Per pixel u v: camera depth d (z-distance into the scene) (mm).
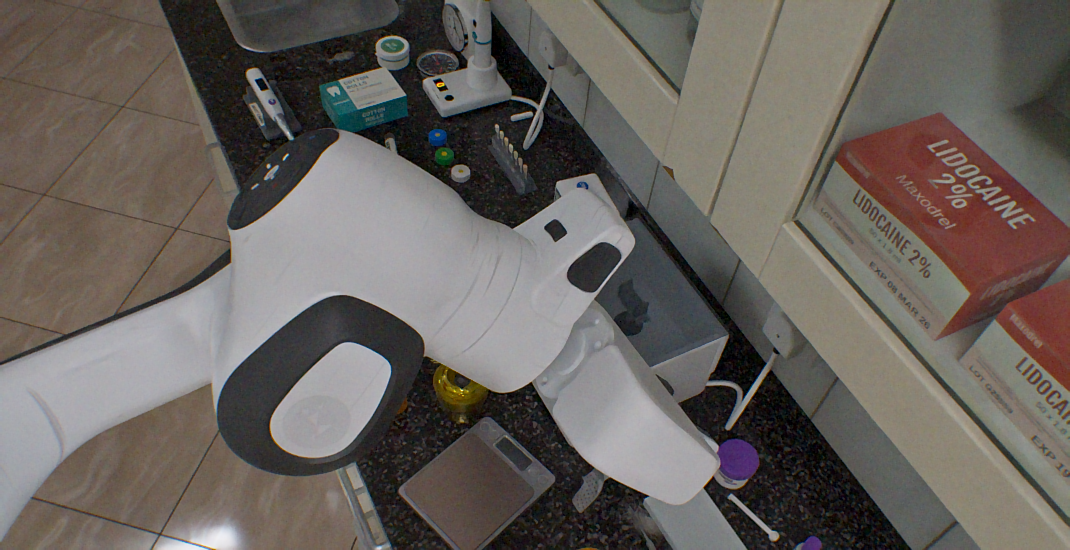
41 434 489
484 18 1410
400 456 1096
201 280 535
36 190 2469
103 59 2841
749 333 1171
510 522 1042
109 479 1957
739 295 1162
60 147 2581
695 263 1238
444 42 1626
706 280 1226
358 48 1595
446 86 1505
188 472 1983
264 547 1890
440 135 1450
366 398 439
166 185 2521
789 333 981
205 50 1556
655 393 518
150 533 1889
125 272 2317
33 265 2307
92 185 2498
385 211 422
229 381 429
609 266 481
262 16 1905
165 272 2327
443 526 1027
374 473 1079
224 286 510
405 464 1090
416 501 1043
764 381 1160
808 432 1106
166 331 520
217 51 1557
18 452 473
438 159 1418
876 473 1022
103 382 509
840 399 1037
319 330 420
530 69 1506
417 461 1093
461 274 449
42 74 2772
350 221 415
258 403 423
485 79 1492
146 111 2706
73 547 1857
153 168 2558
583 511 1070
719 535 1049
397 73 1559
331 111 1441
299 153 421
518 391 1169
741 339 1179
